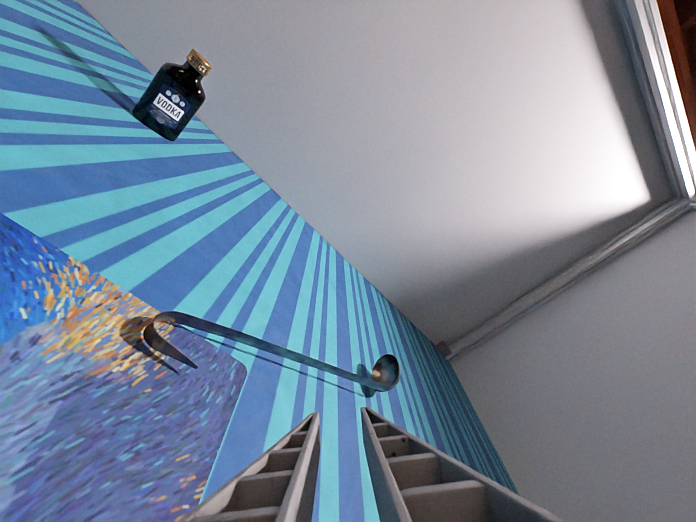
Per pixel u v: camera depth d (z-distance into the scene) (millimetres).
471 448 567
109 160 295
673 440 508
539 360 768
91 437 140
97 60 427
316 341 377
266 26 552
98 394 154
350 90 611
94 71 397
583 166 720
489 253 821
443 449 460
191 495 156
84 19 493
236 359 246
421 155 683
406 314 907
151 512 139
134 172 315
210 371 218
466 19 566
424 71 603
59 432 133
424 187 719
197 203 376
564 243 821
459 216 762
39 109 266
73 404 143
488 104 640
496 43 588
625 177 740
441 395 648
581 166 719
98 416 148
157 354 195
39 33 352
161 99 389
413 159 686
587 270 831
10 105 242
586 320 752
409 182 711
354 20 556
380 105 628
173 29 545
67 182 235
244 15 542
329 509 222
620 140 695
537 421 675
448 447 482
